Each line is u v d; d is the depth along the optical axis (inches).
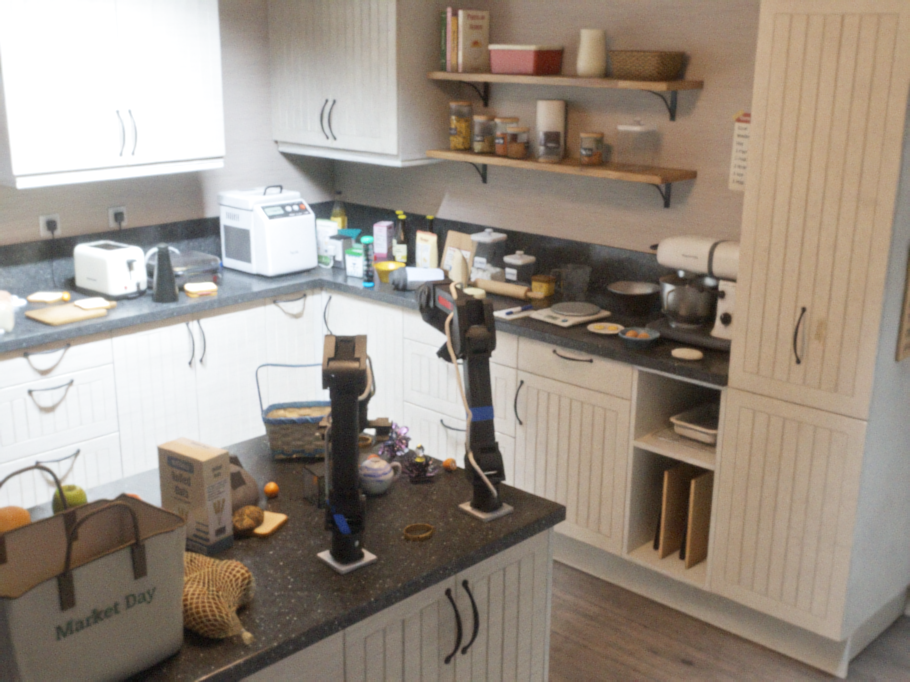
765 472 134.62
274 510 96.69
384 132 181.30
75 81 157.23
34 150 154.98
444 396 171.30
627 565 156.37
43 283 175.13
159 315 164.00
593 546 160.07
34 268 173.53
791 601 135.79
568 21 169.48
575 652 141.27
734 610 145.29
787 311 128.24
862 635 141.10
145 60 164.42
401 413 179.15
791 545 134.19
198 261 176.63
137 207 185.07
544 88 175.24
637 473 150.20
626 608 152.04
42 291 174.48
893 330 124.20
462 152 179.88
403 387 177.75
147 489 100.83
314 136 193.67
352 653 82.80
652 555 152.44
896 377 127.84
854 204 120.15
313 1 186.81
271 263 182.95
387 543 90.71
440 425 173.42
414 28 177.47
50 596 65.25
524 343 157.56
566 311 159.20
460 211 193.31
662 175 154.02
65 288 175.88
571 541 162.86
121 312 162.23
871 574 135.41
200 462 85.87
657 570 149.37
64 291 174.59
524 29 175.60
